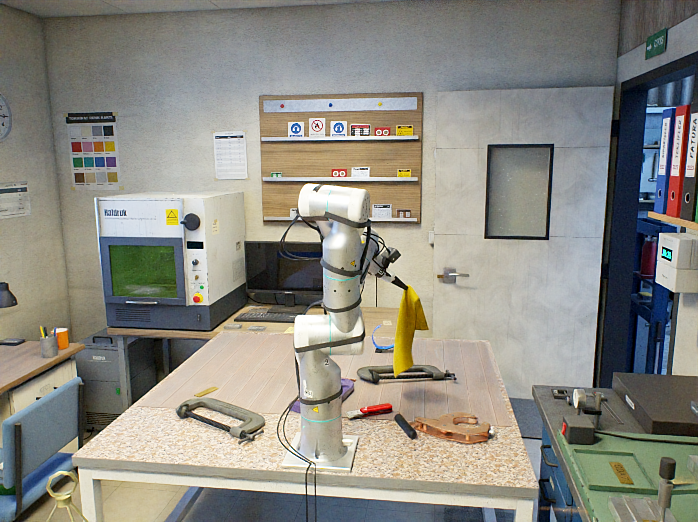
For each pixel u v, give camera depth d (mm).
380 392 2203
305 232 3637
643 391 1917
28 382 2636
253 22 3457
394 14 3327
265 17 3441
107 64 3641
